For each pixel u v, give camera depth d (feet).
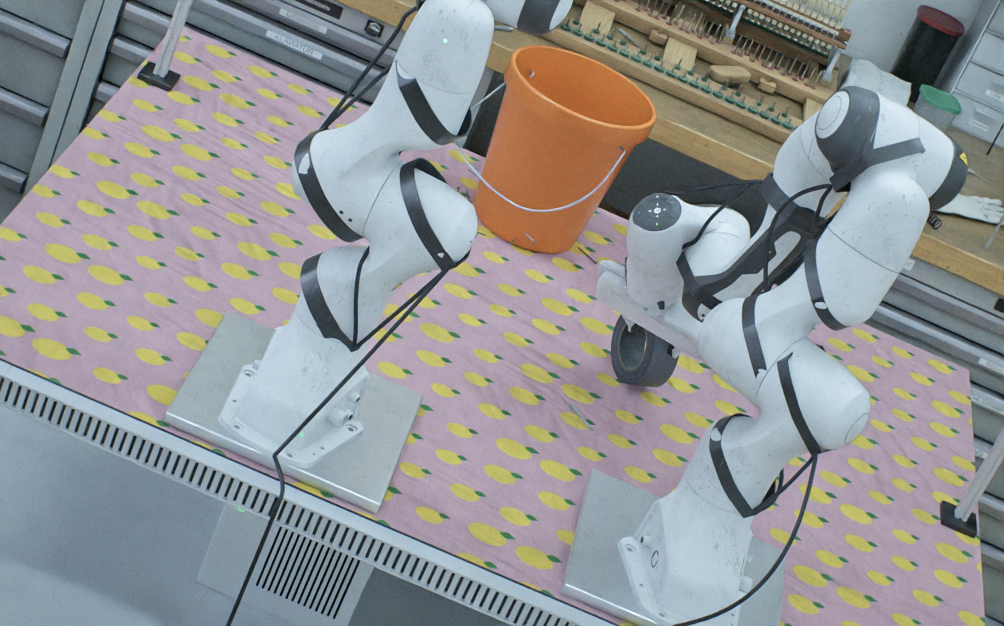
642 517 10.324
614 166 11.954
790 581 10.461
